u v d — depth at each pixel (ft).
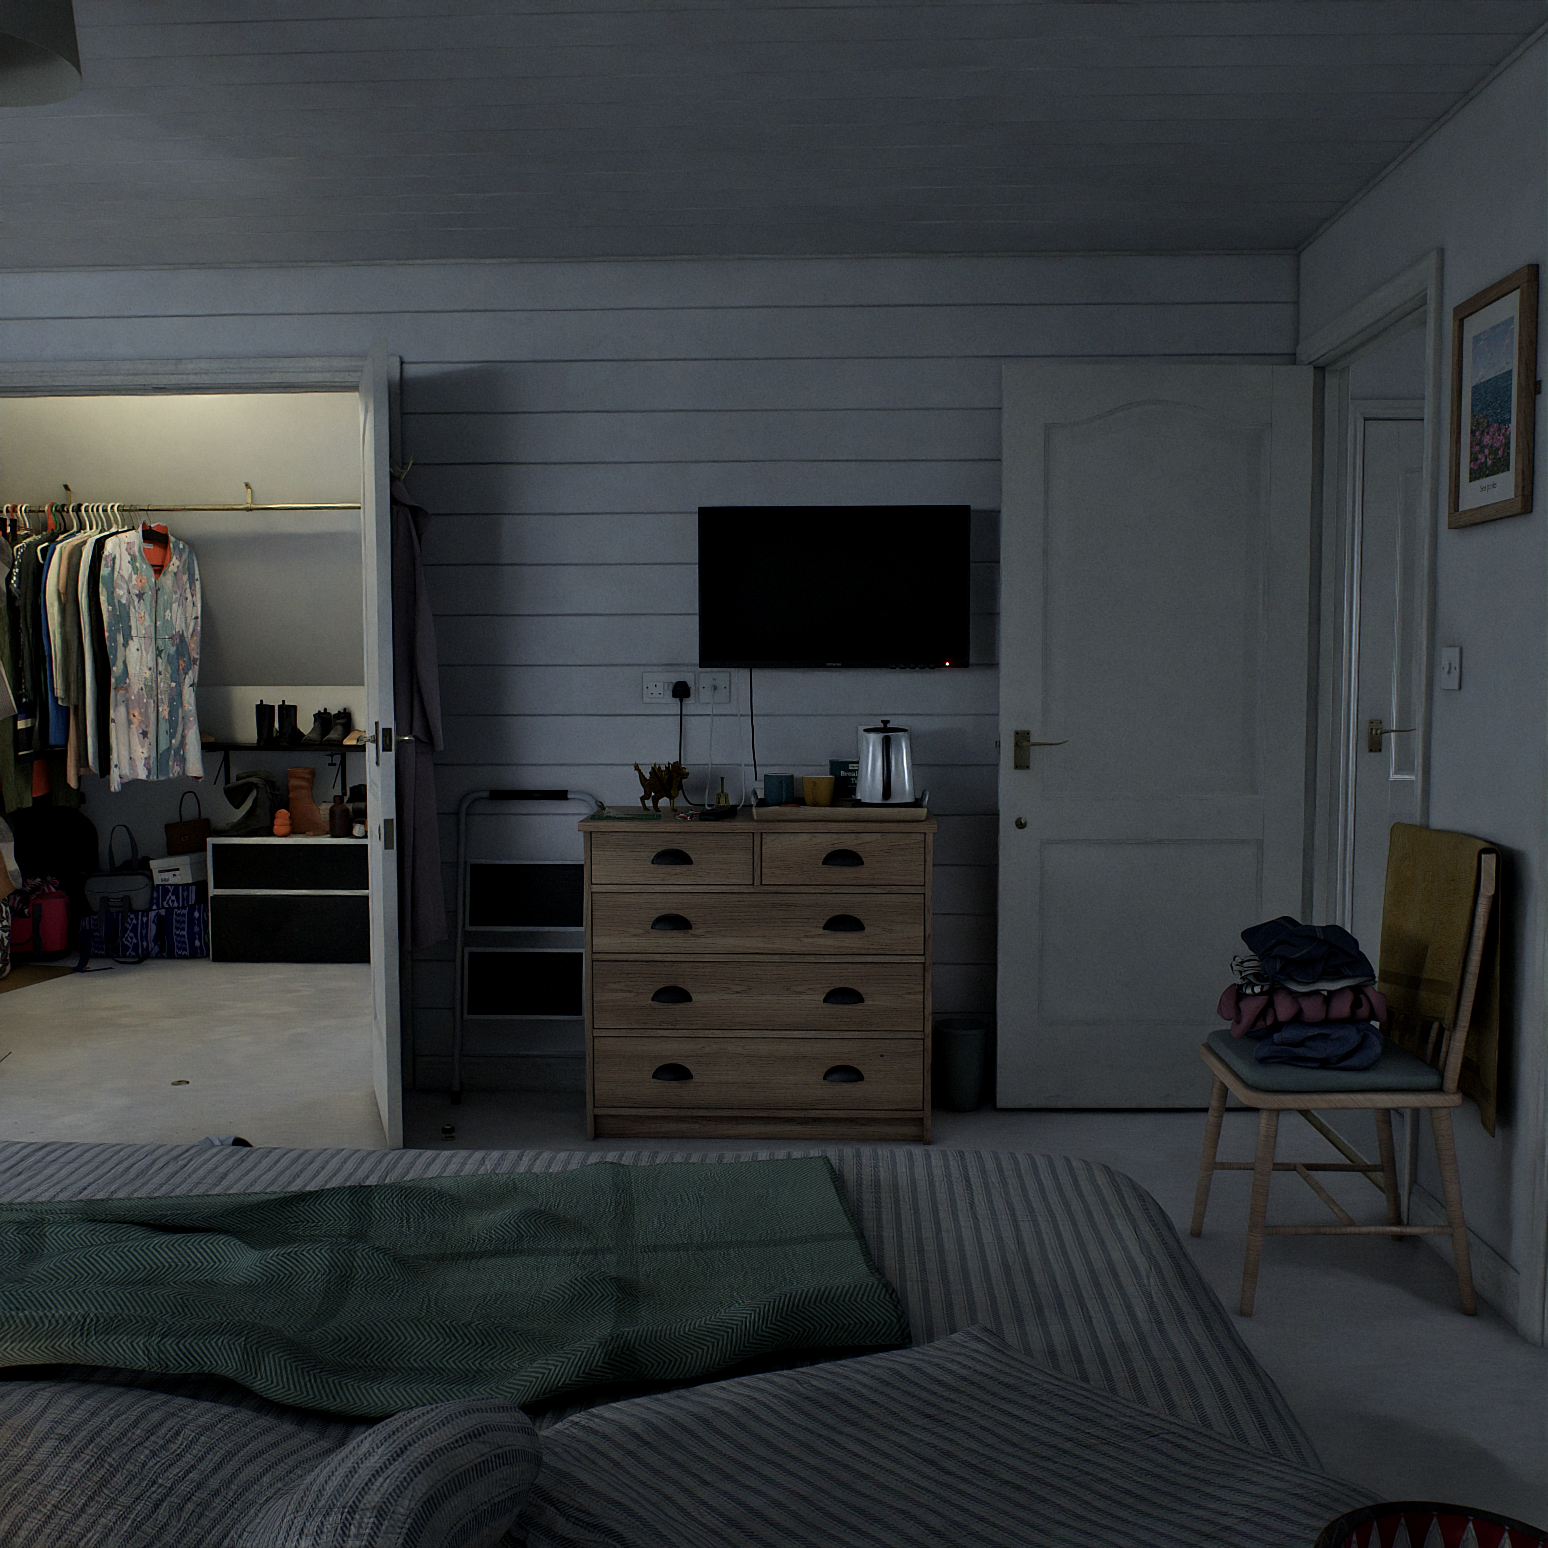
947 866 13.894
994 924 13.913
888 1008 12.469
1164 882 13.281
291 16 8.542
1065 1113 13.419
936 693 13.779
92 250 13.275
